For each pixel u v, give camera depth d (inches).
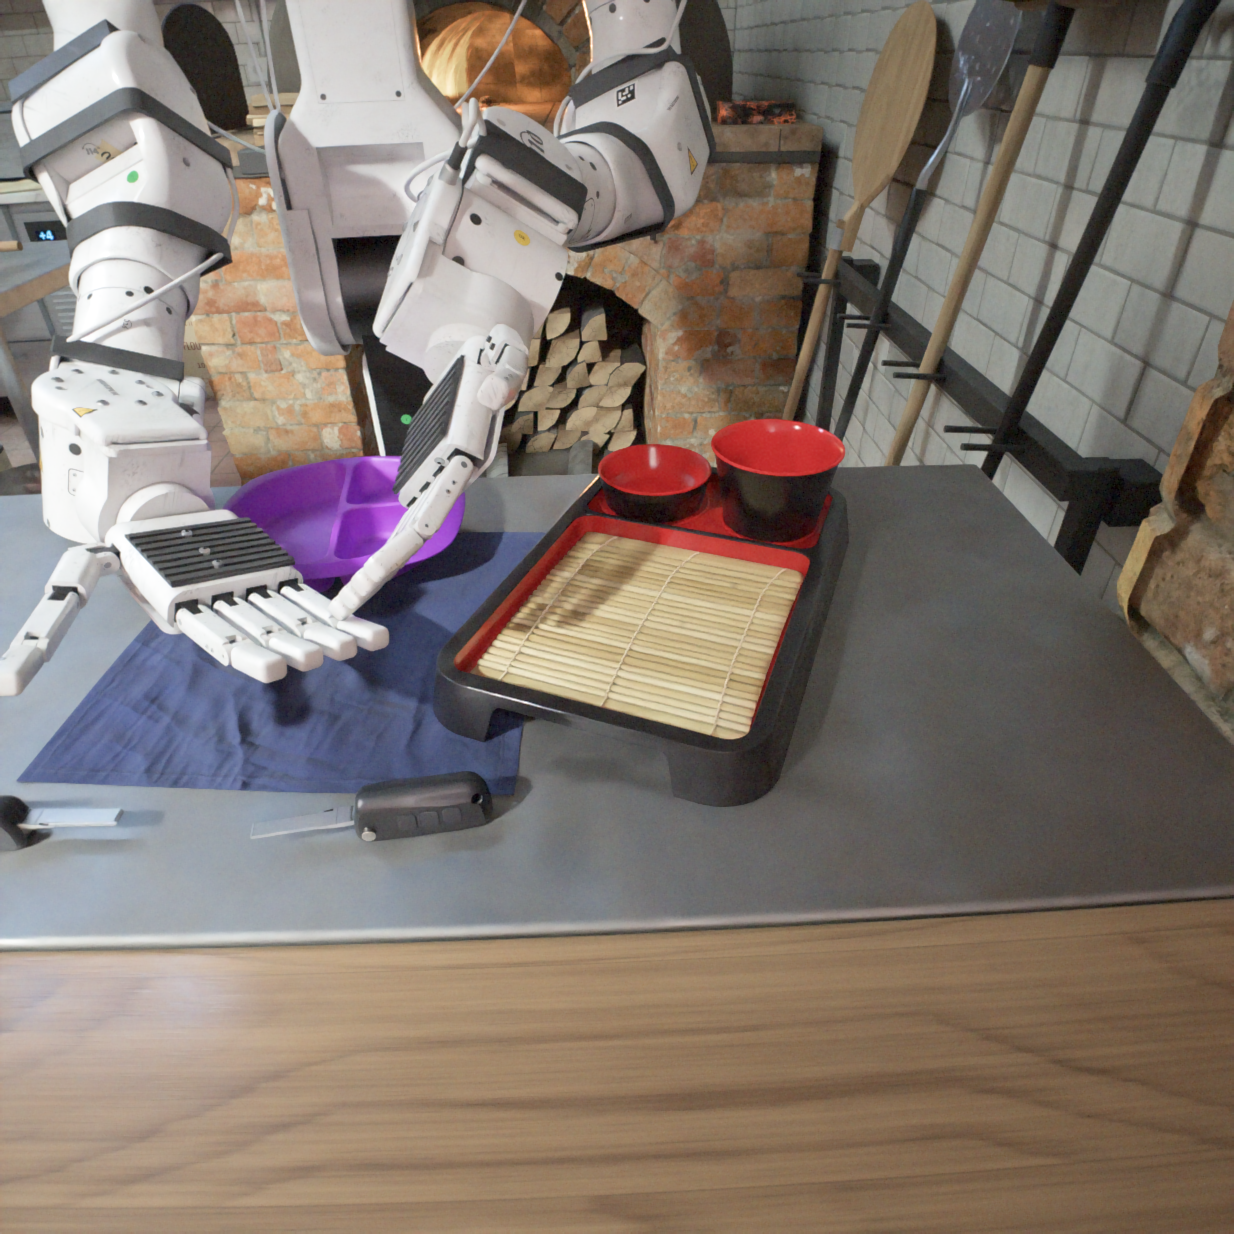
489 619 18.83
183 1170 10.56
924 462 62.32
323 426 94.22
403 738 17.32
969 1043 11.84
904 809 15.55
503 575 22.56
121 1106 11.22
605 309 121.35
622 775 16.41
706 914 13.76
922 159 59.97
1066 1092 11.22
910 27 56.44
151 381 20.64
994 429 40.03
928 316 60.35
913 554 23.24
